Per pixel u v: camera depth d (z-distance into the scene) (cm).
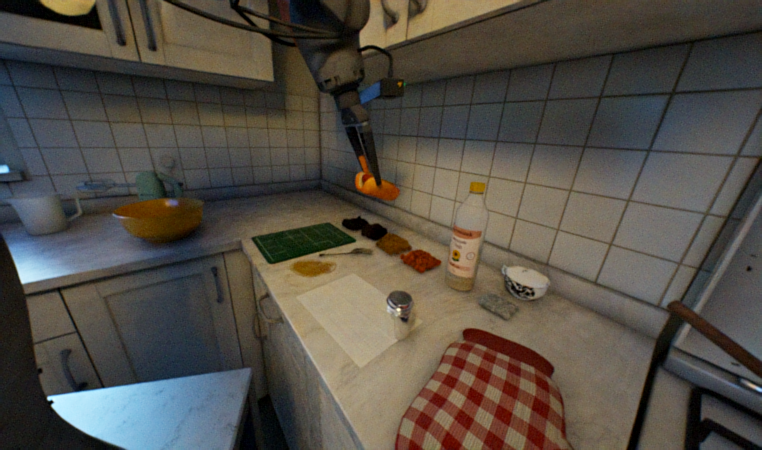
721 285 41.2
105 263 67.1
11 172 86.1
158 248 76.3
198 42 83.3
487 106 69.8
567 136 56.9
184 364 87.6
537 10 34.0
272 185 141.8
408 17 46.9
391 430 32.7
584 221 57.1
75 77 89.8
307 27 38.9
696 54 41.5
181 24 79.4
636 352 46.7
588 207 56.1
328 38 40.0
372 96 50.8
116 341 73.6
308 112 143.3
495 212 73.5
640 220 50.0
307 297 57.4
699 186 43.6
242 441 47.3
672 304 34.8
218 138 121.0
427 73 72.8
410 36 46.9
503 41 45.7
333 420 47.5
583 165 55.5
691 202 44.6
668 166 45.9
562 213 60.3
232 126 123.1
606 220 54.1
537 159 62.4
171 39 79.4
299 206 123.3
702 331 33.1
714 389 42.7
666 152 45.9
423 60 60.0
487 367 36.6
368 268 70.8
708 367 44.0
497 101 67.5
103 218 97.1
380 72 74.3
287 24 38.0
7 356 17.5
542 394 33.3
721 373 42.9
